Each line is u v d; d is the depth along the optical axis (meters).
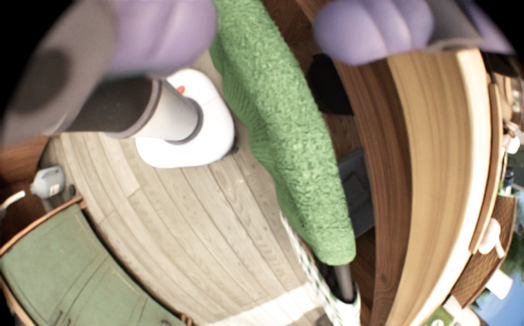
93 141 0.534
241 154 0.818
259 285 1.154
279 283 1.194
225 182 0.847
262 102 0.079
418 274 0.075
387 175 0.139
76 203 0.551
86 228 0.553
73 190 0.539
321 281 0.216
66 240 0.368
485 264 0.108
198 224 0.886
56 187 0.413
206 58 0.587
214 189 0.845
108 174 0.637
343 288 0.152
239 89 0.105
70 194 0.533
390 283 0.204
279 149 0.094
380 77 0.085
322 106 0.528
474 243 0.060
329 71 0.457
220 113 0.504
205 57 0.584
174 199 0.805
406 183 0.118
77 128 0.078
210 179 0.822
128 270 0.857
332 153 0.087
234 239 0.972
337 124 0.655
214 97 0.479
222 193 0.863
